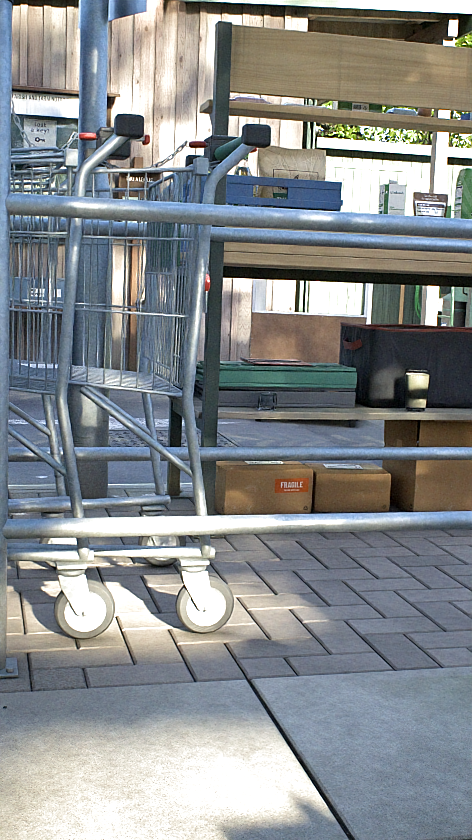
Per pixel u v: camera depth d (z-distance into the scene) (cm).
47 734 167.6
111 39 671.7
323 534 309.0
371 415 313.0
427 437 335.1
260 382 314.0
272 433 509.2
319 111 296.0
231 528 199.2
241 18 690.3
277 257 295.1
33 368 225.9
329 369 320.3
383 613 236.6
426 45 298.3
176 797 149.0
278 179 314.2
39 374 214.2
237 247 293.3
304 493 333.0
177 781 153.8
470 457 298.1
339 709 182.0
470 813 147.7
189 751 163.7
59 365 200.0
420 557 286.9
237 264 307.8
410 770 160.1
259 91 288.6
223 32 282.0
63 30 664.5
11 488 356.3
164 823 141.8
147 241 246.8
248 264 299.6
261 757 162.6
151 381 232.5
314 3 688.5
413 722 177.9
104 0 323.1
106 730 170.0
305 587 254.1
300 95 291.5
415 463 336.0
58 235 202.5
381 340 322.5
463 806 149.7
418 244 285.0
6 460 187.8
